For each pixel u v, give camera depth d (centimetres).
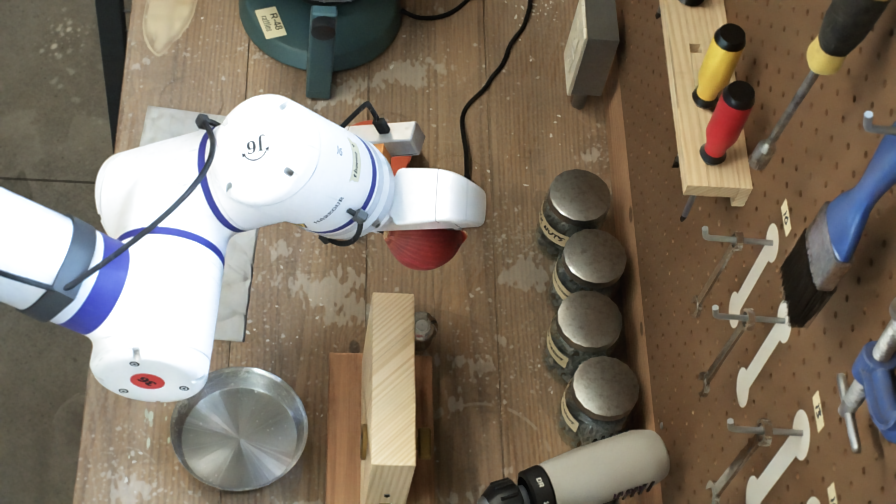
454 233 157.0
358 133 150.2
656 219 169.4
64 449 261.7
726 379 140.5
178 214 133.2
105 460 166.5
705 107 138.3
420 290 183.1
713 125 131.1
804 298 107.2
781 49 129.1
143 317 127.3
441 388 176.5
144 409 170.3
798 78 124.4
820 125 118.8
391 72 200.4
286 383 169.6
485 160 194.7
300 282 181.6
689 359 153.3
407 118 196.7
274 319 178.5
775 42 130.7
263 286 180.7
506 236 188.9
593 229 178.5
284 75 197.8
